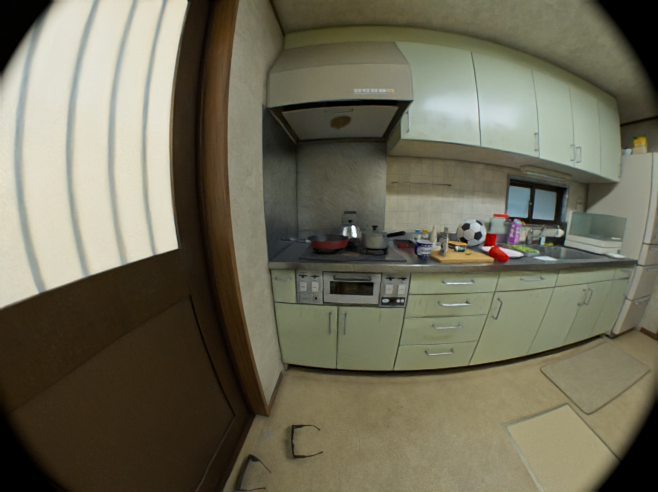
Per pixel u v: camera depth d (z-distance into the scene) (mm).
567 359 729
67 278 180
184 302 478
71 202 185
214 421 516
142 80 269
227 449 531
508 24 490
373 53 703
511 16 434
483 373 898
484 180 1193
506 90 726
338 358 985
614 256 608
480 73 733
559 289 711
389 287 835
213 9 358
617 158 591
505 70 689
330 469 522
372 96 689
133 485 161
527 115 736
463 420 645
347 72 674
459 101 807
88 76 153
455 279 795
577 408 416
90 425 148
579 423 345
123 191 291
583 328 724
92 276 222
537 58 606
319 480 477
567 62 502
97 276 232
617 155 585
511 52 646
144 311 334
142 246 350
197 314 519
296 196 1404
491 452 447
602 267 617
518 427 501
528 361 865
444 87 800
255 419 743
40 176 125
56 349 135
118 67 202
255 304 743
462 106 811
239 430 648
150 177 358
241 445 595
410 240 1251
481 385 817
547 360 806
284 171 1089
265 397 773
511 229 1182
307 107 969
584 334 731
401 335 900
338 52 740
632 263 526
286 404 849
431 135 884
